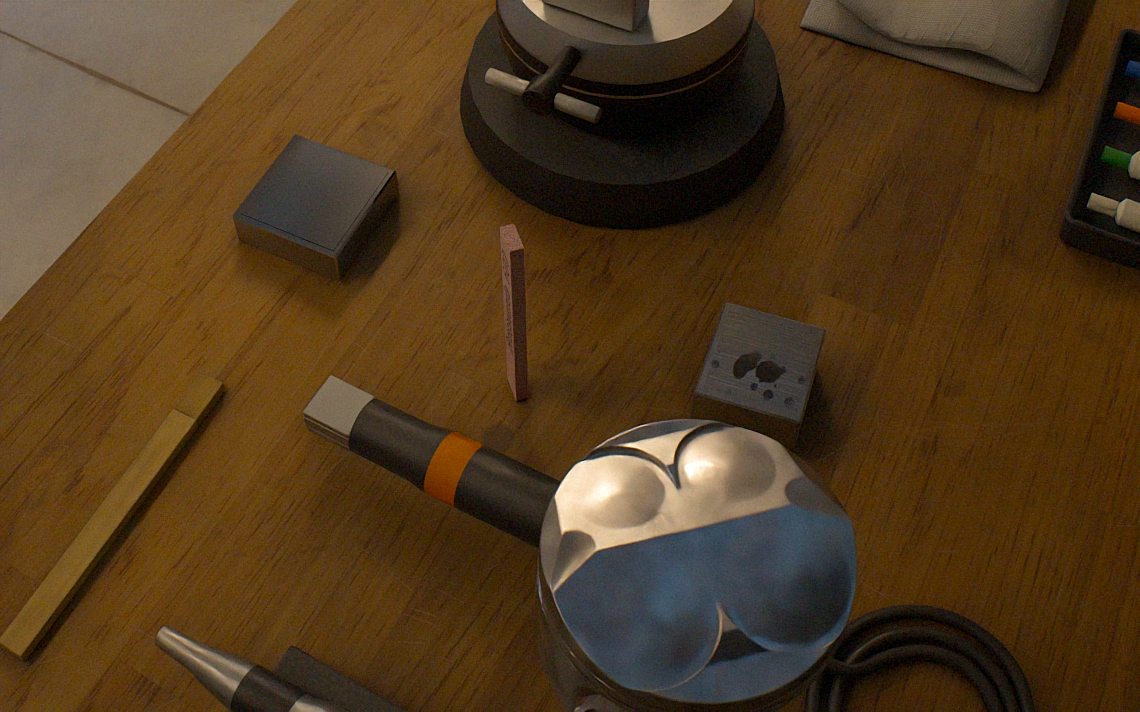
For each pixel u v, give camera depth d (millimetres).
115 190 1851
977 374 588
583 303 641
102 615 547
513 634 526
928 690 488
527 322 636
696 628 354
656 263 653
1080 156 671
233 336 646
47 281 680
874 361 600
